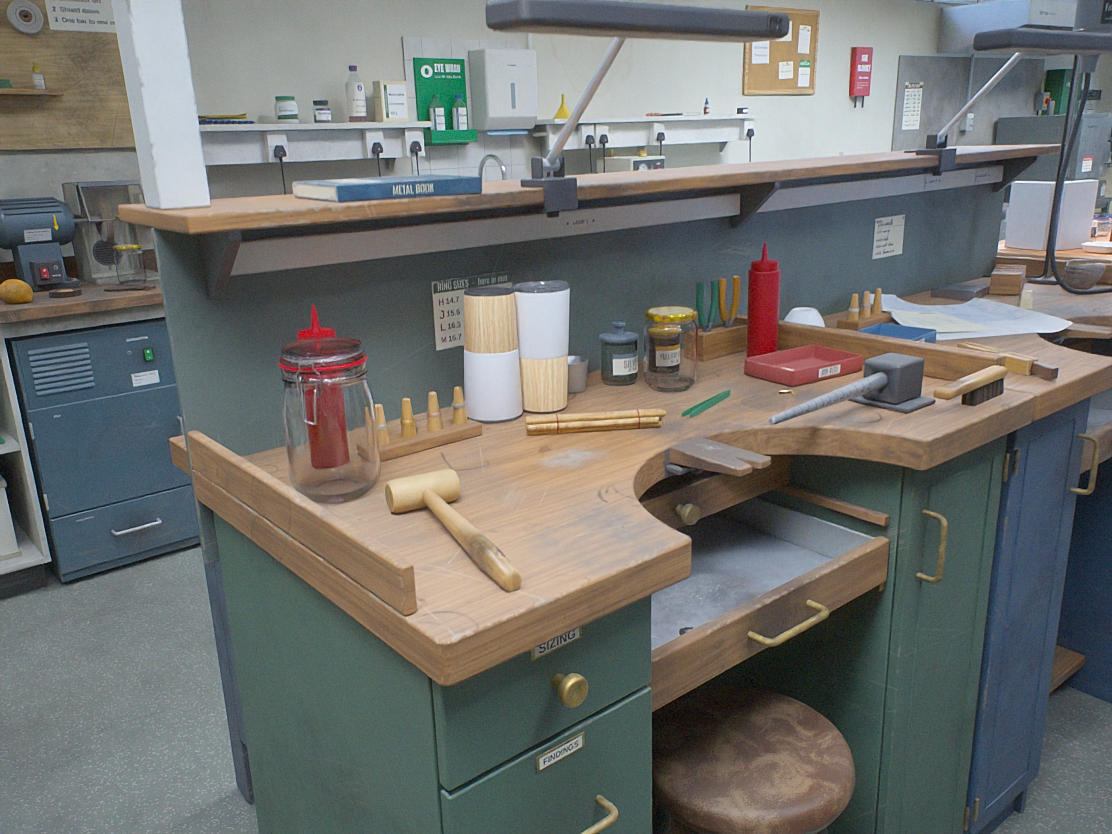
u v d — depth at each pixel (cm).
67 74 318.8
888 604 137.7
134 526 307.8
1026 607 165.3
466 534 93.8
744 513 154.7
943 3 656.9
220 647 191.7
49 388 284.4
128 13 104.8
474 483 113.8
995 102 711.3
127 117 332.9
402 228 131.9
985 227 243.0
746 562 142.4
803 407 126.1
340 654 99.3
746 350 176.0
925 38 637.6
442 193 123.9
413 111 404.1
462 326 144.9
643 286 168.6
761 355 160.8
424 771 89.0
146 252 346.1
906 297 223.7
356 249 128.1
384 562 83.4
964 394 138.6
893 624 138.0
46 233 299.2
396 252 132.1
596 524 100.8
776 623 120.2
